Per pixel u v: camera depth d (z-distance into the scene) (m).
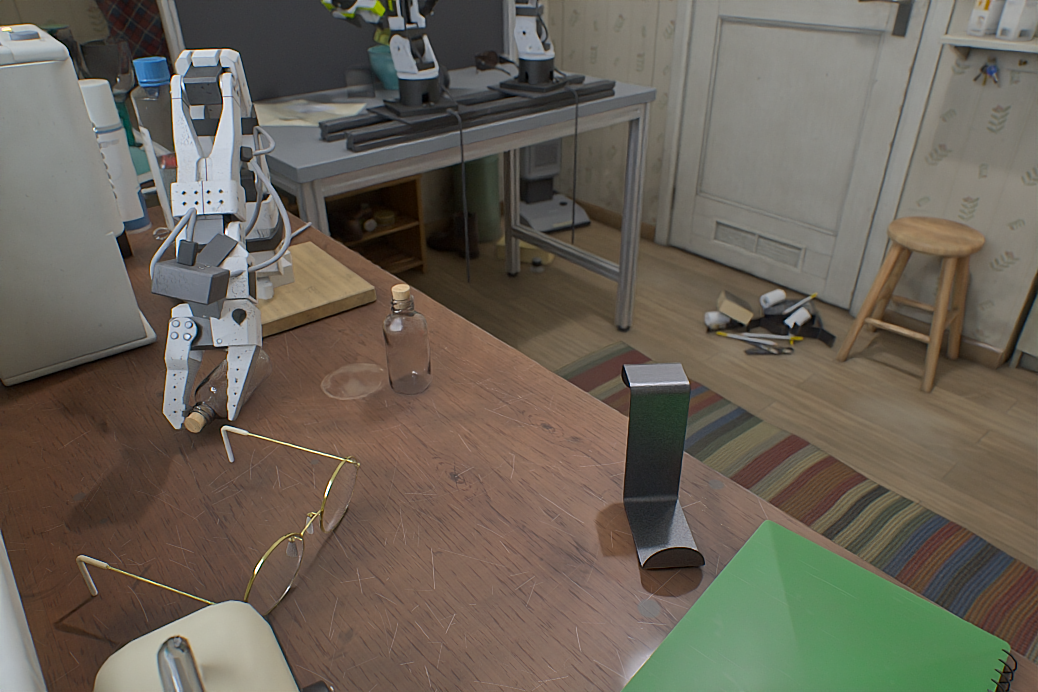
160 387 0.662
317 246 0.947
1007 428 1.963
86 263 0.656
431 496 0.531
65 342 0.672
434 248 3.084
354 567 0.474
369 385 0.660
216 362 0.699
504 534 0.497
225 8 1.824
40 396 0.652
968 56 1.984
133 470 0.562
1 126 0.576
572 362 2.271
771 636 0.410
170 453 0.579
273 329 0.739
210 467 0.563
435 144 1.622
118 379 0.675
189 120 0.622
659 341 2.394
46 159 0.604
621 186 3.181
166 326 0.763
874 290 2.140
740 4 2.461
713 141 2.749
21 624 0.263
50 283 0.644
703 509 0.516
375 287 0.838
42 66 0.577
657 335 2.429
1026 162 1.977
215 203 0.594
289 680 0.275
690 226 2.960
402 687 0.399
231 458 0.565
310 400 0.641
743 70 2.551
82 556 0.437
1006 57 1.918
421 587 0.459
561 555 0.480
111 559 0.483
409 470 0.557
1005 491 1.749
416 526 0.505
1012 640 1.385
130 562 0.480
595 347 2.366
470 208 3.066
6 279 0.622
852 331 2.217
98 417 0.623
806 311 2.386
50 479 0.554
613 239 3.163
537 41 1.777
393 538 0.496
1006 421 1.990
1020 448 1.889
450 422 0.610
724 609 0.427
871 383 2.161
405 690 0.397
